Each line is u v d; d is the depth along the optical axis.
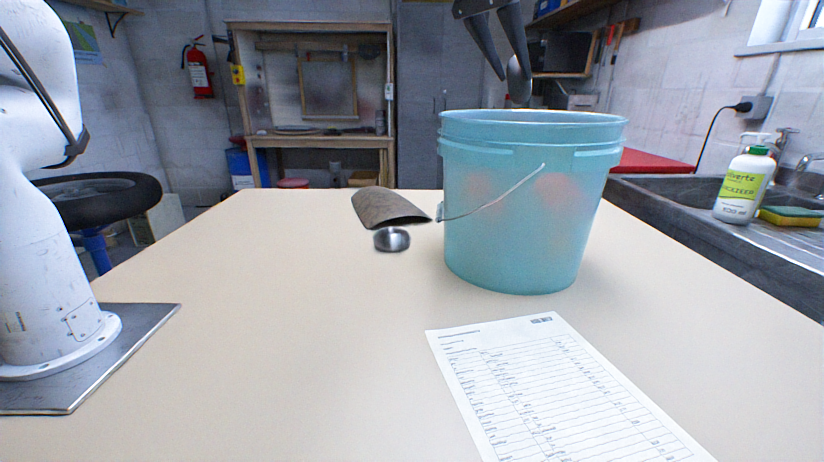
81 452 0.329
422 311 0.539
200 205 3.698
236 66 2.531
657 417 0.368
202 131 3.398
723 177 1.271
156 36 3.071
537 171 0.469
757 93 1.239
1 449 0.331
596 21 2.338
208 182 3.602
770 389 0.404
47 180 1.698
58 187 1.700
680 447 0.337
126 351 0.441
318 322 0.512
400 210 0.865
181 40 3.085
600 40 2.138
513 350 0.460
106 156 2.861
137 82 3.189
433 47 2.759
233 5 2.984
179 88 3.240
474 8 0.495
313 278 0.628
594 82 2.315
